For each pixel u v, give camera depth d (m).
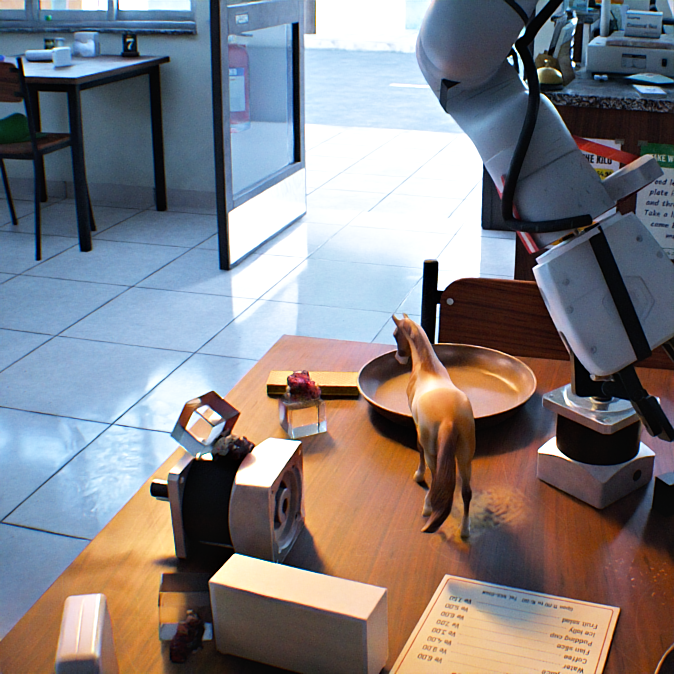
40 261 3.889
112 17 4.583
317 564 0.826
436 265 1.343
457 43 0.706
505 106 0.730
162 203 4.658
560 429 0.951
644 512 0.926
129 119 4.684
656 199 2.470
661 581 0.821
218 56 3.575
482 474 0.985
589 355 0.733
